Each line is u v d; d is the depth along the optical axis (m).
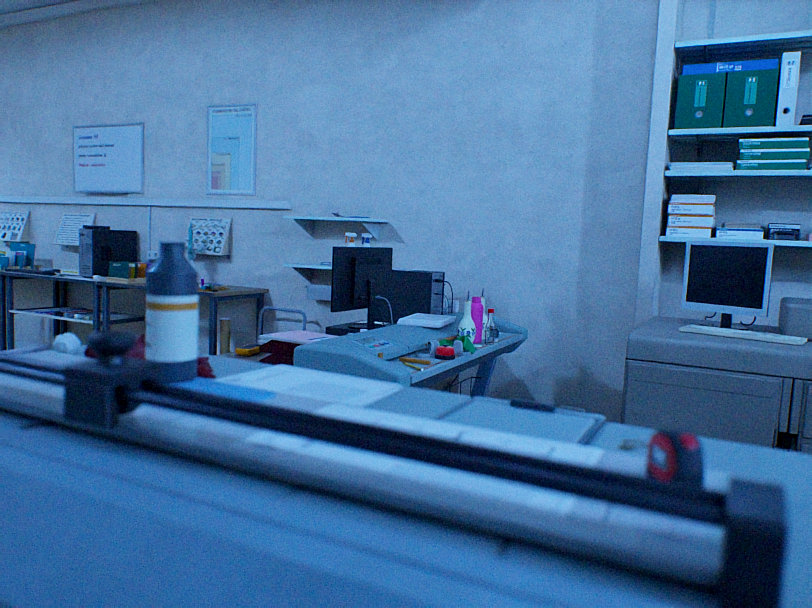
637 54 3.758
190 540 0.584
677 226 3.430
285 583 0.532
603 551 0.589
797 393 2.404
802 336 2.678
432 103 4.354
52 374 0.904
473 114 4.230
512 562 0.562
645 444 0.970
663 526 0.637
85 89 5.858
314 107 4.776
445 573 0.533
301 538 0.579
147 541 0.600
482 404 1.171
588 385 4.021
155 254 5.560
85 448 0.799
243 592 0.542
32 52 6.148
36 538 0.650
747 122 3.241
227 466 0.808
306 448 0.820
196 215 5.369
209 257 5.338
